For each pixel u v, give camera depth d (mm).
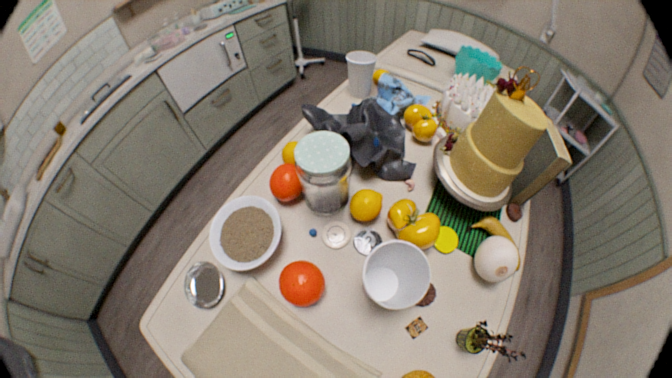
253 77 1412
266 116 1691
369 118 476
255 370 278
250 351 295
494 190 324
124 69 877
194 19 1020
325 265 383
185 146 1203
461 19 1100
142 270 1061
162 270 1067
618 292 313
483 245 319
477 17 1006
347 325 325
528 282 895
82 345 529
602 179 684
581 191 904
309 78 1965
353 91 605
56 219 511
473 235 384
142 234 1177
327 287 362
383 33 1587
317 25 1840
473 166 322
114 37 687
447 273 355
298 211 439
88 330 676
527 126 211
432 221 337
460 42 737
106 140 698
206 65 1031
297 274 310
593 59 536
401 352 293
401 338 305
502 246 286
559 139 269
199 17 1139
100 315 857
